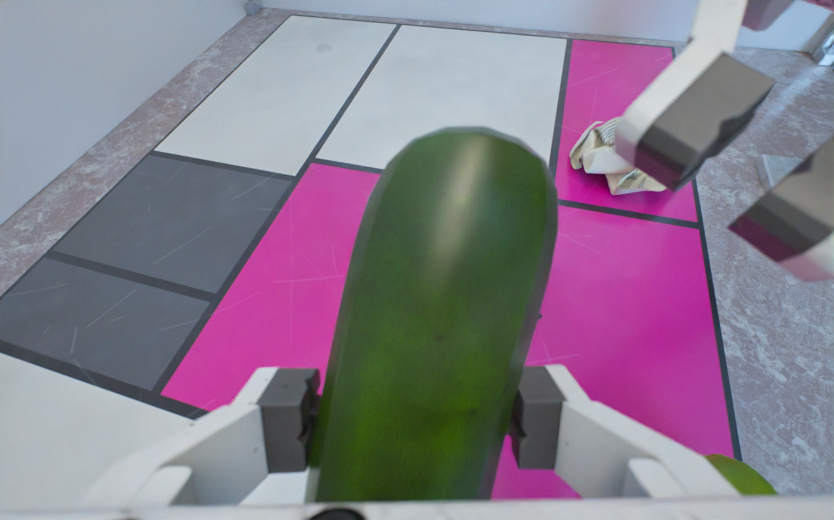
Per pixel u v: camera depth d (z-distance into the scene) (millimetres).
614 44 643
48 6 473
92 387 347
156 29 610
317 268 410
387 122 551
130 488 56
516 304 71
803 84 555
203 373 349
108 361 361
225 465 71
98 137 560
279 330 370
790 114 518
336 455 73
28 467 311
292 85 621
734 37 60
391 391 69
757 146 485
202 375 348
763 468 286
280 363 351
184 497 57
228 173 505
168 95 624
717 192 445
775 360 331
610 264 394
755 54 606
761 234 60
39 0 463
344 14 764
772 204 56
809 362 329
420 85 602
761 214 57
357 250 79
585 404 78
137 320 384
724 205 433
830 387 316
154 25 606
